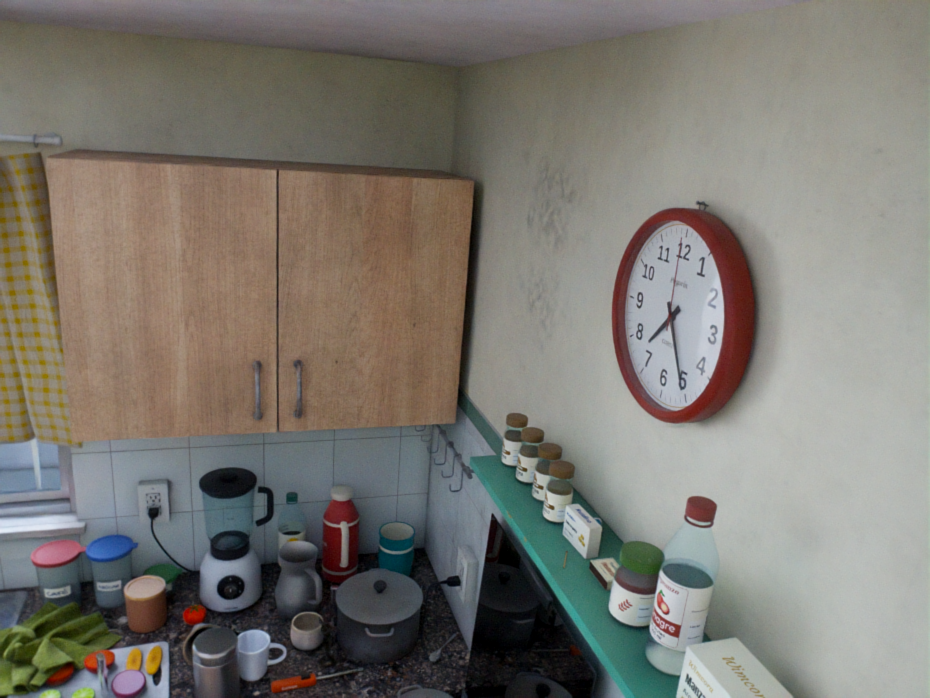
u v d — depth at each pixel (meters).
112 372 1.570
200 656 1.574
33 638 1.704
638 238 0.987
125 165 1.453
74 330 1.520
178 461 1.989
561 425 1.328
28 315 1.736
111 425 1.604
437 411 1.840
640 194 1.055
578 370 1.258
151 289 1.542
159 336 1.577
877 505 0.668
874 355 0.669
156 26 1.479
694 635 0.821
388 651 1.797
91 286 1.504
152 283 1.539
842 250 0.703
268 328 1.644
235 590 1.901
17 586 1.959
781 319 0.785
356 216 1.626
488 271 1.697
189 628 1.871
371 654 1.791
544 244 1.387
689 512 0.798
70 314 1.508
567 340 1.298
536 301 1.429
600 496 1.189
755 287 0.824
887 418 0.657
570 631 1.292
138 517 2.003
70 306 1.503
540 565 1.052
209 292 1.580
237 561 1.923
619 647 0.880
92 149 1.698
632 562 0.895
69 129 1.671
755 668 0.757
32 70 1.613
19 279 1.706
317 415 1.745
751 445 0.835
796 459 0.767
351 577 1.928
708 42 0.895
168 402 1.627
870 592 0.677
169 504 2.019
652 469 1.037
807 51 0.740
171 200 1.500
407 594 1.867
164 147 1.743
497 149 1.624
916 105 0.621
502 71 1.585
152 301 1.550
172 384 1.617
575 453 1.275
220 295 1.589
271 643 1.730
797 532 0.767
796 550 0.768
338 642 1.855
